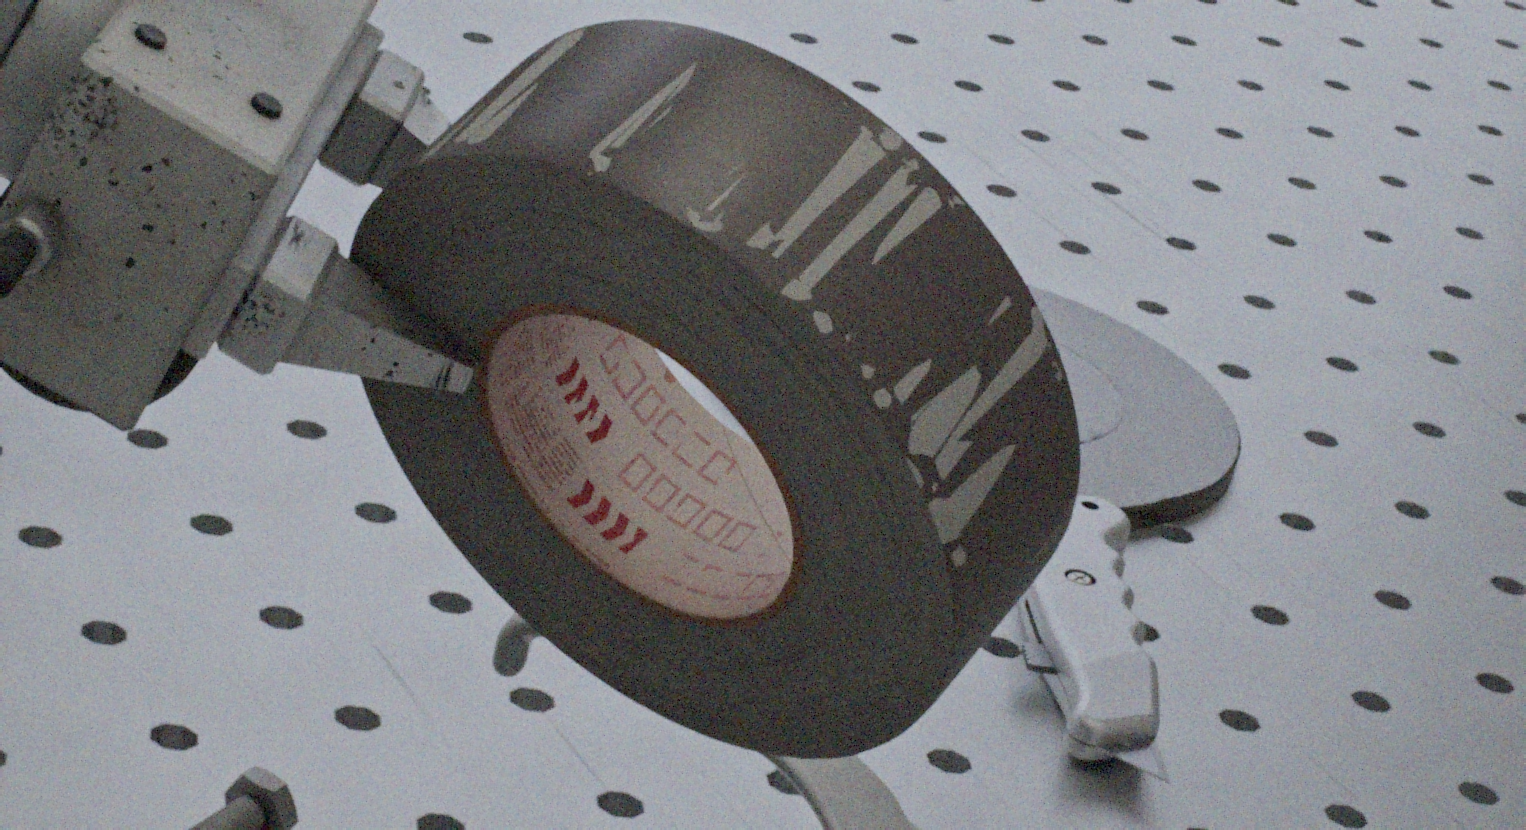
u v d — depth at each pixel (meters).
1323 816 0.937
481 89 1.307
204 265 0.622
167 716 0.863
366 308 0.646
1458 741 0.992
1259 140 1.442
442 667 0.914
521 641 0.820
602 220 0.617
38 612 0.895
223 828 0.802
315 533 0.966
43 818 0.810
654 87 0.628
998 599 0.641
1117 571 1.014
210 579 0.930
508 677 0.916
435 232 0.650
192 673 0.884
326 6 0.682
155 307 0.626
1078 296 1.242
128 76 0.611
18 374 0.672
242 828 0.806
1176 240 1.318
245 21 0.656
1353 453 1.166
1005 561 0.635
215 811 0.829
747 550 0.687
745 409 0.625
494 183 0.630
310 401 1.040
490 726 0.892
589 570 0.688
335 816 0.838
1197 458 1.117
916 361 0.609
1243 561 1.072
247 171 0.614
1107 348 1.184
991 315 0.623
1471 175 1.463
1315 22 1.614
